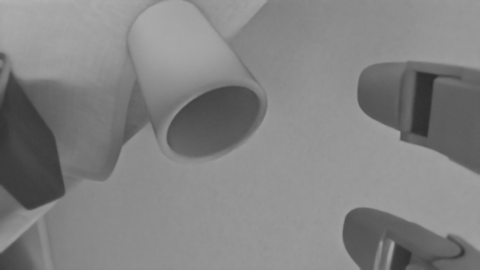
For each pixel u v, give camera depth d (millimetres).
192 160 184
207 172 498
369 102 148
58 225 794
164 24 179
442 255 122
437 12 325
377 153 349
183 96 154
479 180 283
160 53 171
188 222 508
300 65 424
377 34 365
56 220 805
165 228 539
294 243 394
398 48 348
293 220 400
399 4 352
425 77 130
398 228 143
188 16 184
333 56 396
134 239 588
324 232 373
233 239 451
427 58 328
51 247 809
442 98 107
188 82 156
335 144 380
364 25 376
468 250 125
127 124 246
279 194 417
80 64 200
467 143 96
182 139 188
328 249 367
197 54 165
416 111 131
